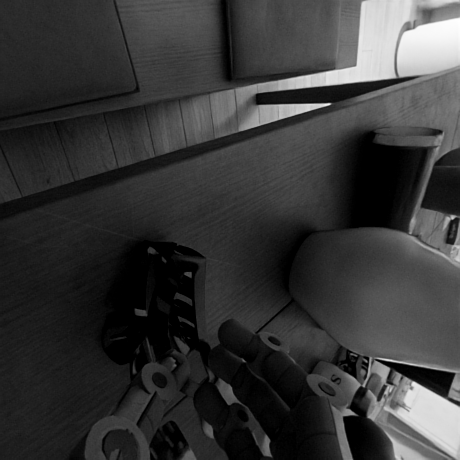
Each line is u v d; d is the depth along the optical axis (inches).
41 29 13.19
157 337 6.42
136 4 16.74
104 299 6.59
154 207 6.86
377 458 12.95
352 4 30.93
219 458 11.91
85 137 33.45
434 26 76.06
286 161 9.87
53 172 32.17
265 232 10.09
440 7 81.80
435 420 121.33
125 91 16.82
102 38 14.85
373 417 32.15
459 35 71.66
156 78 18.63
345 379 15.55
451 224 34.33
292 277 11.43
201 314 6.71
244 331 5.53
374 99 13.11
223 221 8.55
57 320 5.99
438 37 74.53
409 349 8.75
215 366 5.94
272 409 5.20
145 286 6.90
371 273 9.05
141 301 6.82
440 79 18.64
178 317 8.30
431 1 78.36
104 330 6.62
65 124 31.77
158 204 6.91
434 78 17.85
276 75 25.14
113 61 15.51
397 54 81.19
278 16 22.66
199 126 43.62
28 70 13.15
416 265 8.82
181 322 8.10
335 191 12.82
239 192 8.69
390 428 132.73
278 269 11.27
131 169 6.80
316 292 10.33
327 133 11.17
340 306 9.50
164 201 7.00
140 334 6.49
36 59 13.23
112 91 16.12
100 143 34.72
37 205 5.31
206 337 7.04
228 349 5.60
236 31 20.67
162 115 39.18
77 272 6.02
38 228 5.33
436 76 18.17
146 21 17.34
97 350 6.80
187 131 42.43
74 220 5.72
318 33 26.27
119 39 15.53
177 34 18.83
